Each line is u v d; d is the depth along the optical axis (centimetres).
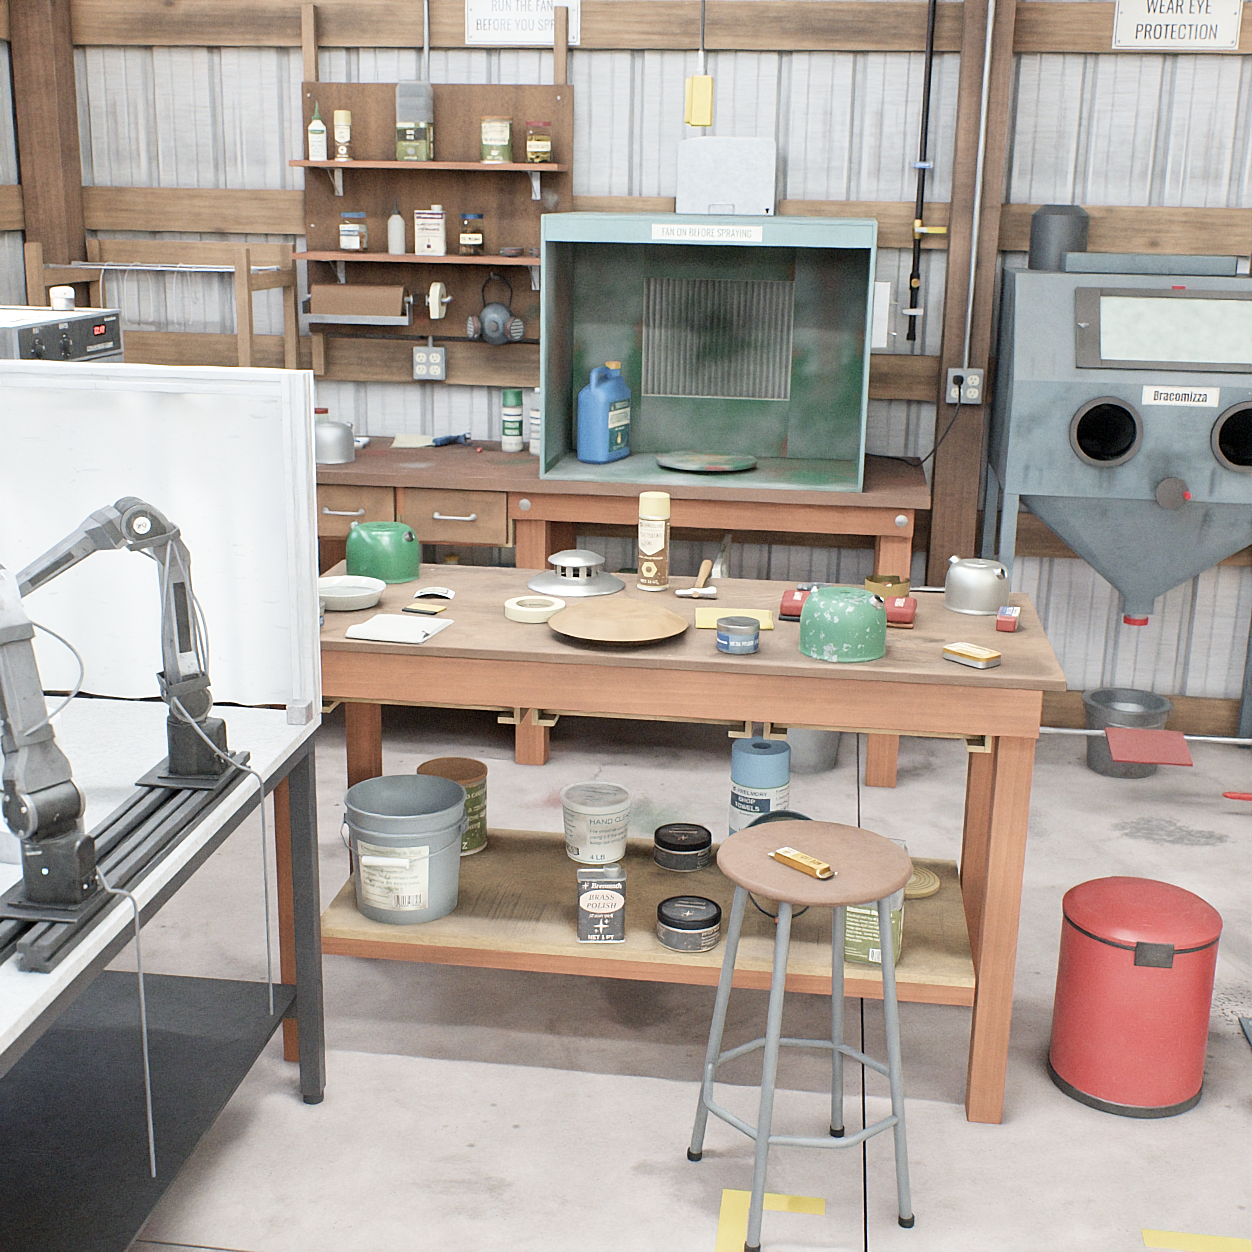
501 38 502.9
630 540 544.5
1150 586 481.9
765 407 501.3
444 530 475.3
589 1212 280.2
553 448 478.5
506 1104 312.7
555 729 529.6
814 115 500.1
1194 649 526.4
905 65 492.9
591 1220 278.0
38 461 293.4
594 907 311.5
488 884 339.1
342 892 333.9
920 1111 312.9
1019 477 455.8
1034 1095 319.2
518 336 516.0
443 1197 283.6
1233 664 526.0
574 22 498.8
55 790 202.7
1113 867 428.6
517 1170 291.8
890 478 478.2
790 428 501.9
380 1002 350.8
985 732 285.6
